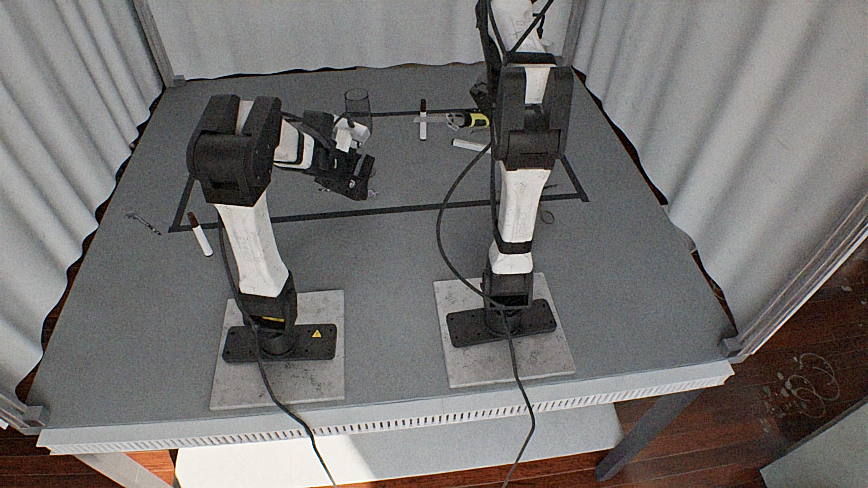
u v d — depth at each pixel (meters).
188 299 0.922
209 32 1.389
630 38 1.214
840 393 1.712
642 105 1.220
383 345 0.866
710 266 0.982
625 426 1.639
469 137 1.294
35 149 0.854
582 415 1.427
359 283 0.958
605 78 1.396
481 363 0.834
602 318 0.913
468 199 1.129
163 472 1.495
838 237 0.624
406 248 1.023
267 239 0.689
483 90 0.874
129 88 1.245
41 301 0.867
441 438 1.375
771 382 1.749
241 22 1.384
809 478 1.304
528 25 0.652
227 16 1.371
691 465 1.545
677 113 1.053
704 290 0.963
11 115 0.790
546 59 0.599
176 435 0.746
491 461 1.333
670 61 1.070
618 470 1.422
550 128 0.610
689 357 0.858
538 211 1.107
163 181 1.155
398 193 1.138
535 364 0.835
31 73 0.844
